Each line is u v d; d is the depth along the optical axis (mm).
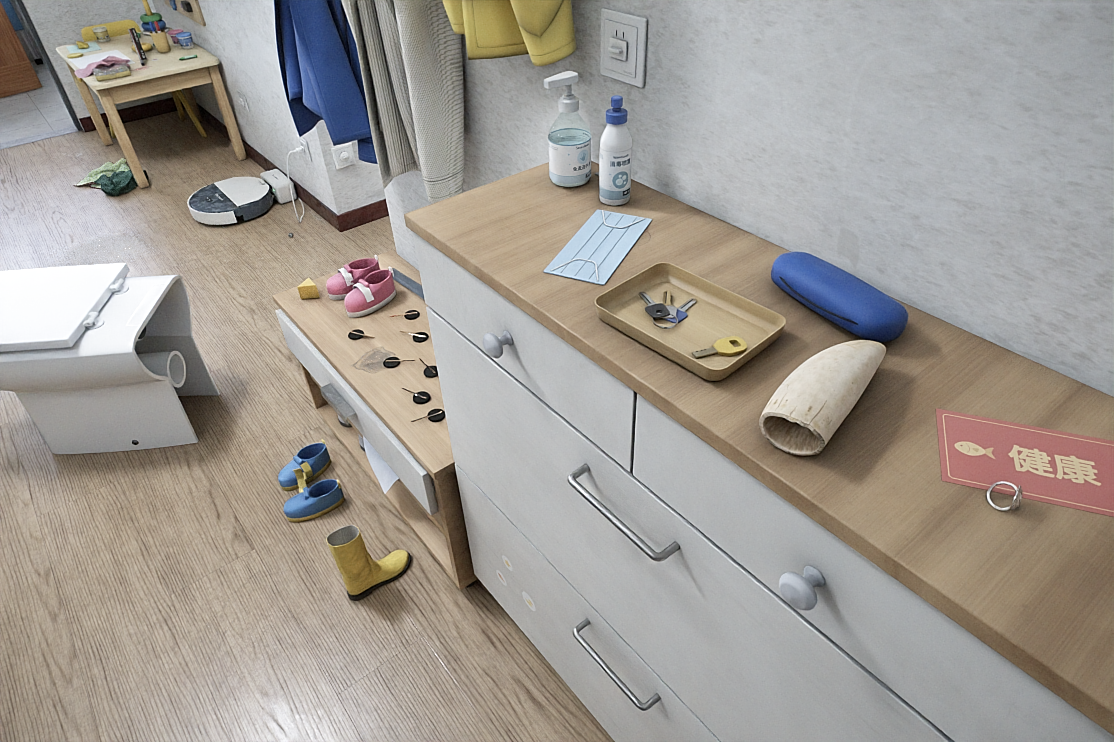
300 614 1567
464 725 1369
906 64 673
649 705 978
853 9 691
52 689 1457
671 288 796
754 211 892
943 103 662
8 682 1473
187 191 3282
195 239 2922
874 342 661
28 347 1675
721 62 837
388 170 1369
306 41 1377
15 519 1807
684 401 657
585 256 861
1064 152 603
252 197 3023
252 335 2387
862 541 537
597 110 1044
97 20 3716
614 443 785
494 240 903
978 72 628
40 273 1905
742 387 669
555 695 1408
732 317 749
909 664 561
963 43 628
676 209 950
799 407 582
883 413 635
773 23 763
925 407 639
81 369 1725
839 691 650
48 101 4336
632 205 964
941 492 564
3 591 1643
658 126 961
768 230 887
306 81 1434
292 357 2286
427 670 1457
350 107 1462
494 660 1469
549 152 994
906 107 690
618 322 730
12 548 1737
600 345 727
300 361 1773
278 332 2395
